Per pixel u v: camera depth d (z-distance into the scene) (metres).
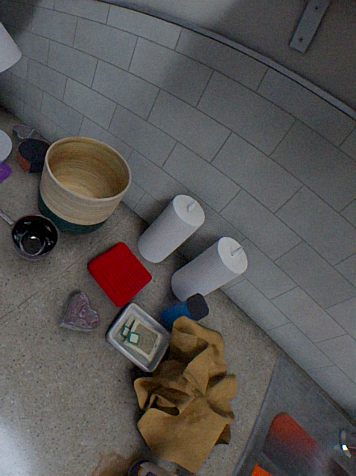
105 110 0.505
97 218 0.411
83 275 0.420
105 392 0.259
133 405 0.235
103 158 0.497
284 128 0.211
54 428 0.224
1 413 0.244
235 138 0.285
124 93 0.446
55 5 0.492
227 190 0.319
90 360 0.302
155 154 0.434
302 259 0.206
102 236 0.485
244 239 0.303
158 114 0.398
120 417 0.224
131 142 0.476
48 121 0.689
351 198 0.136
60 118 0.641
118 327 0.336
